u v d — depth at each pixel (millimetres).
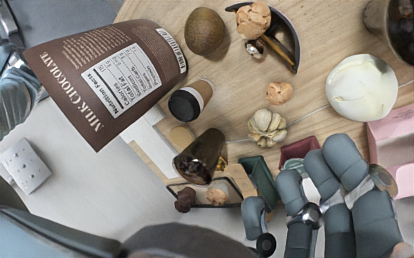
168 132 550
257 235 83
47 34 660
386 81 160
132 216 668
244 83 352
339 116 297
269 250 79
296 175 91
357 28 203
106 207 606
